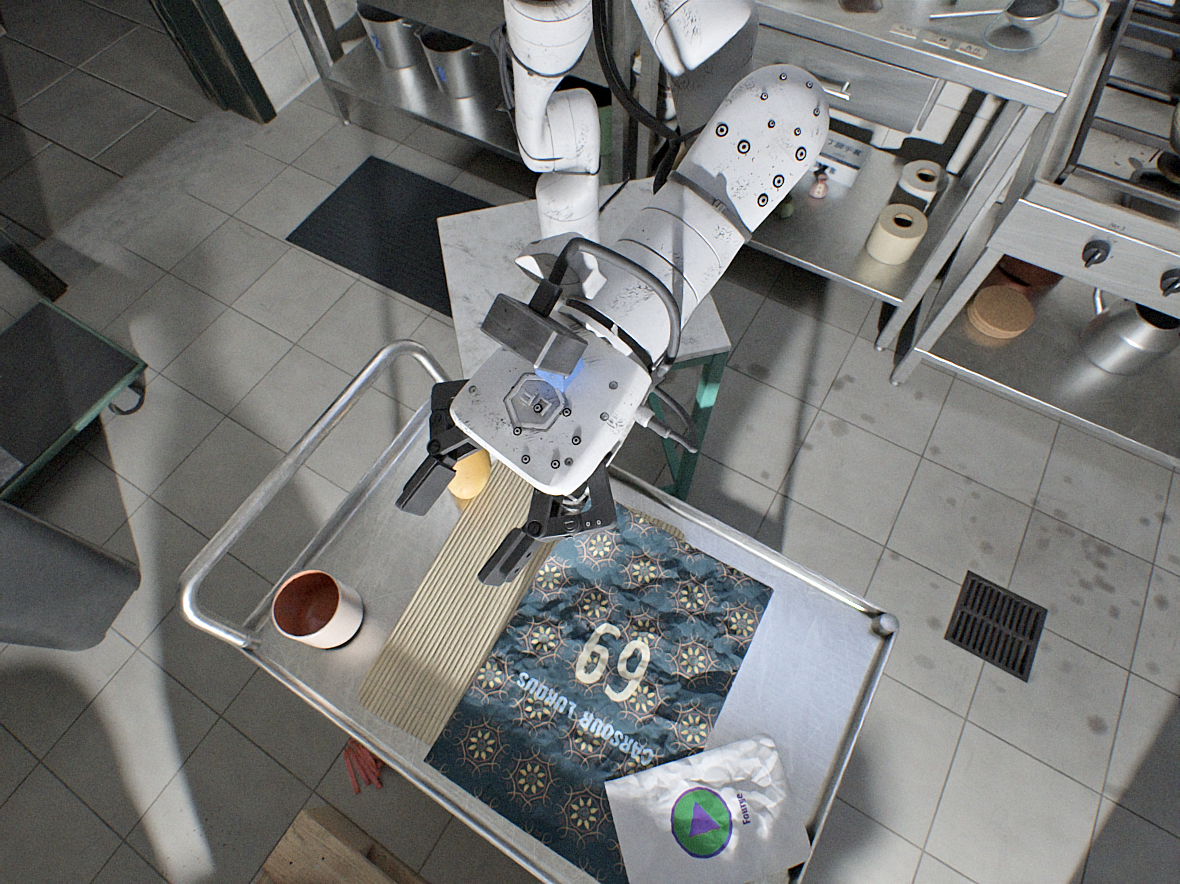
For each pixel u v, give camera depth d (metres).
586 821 0.673
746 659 0.745
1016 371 1.621
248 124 2.445
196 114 2.494
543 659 0.748
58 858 1.360
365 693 0.738
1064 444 1.725
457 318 1.050
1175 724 1.406
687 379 1.859
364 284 2.065
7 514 1.235
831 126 1.995
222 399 1.882
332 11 2.481
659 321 0.388
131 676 1.529
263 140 2.407
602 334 0.380
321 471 1.763
